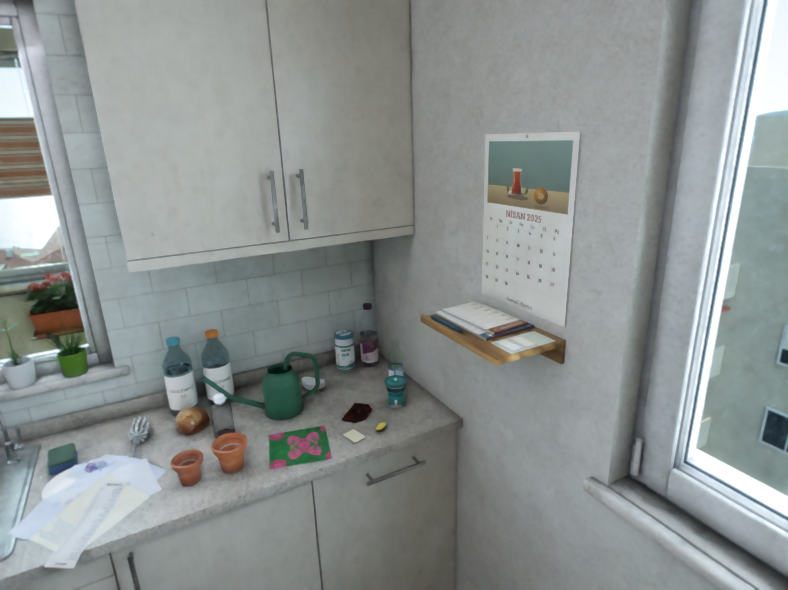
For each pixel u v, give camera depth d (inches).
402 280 69.77
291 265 70.99
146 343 64.27
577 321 42.43
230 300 68.08
